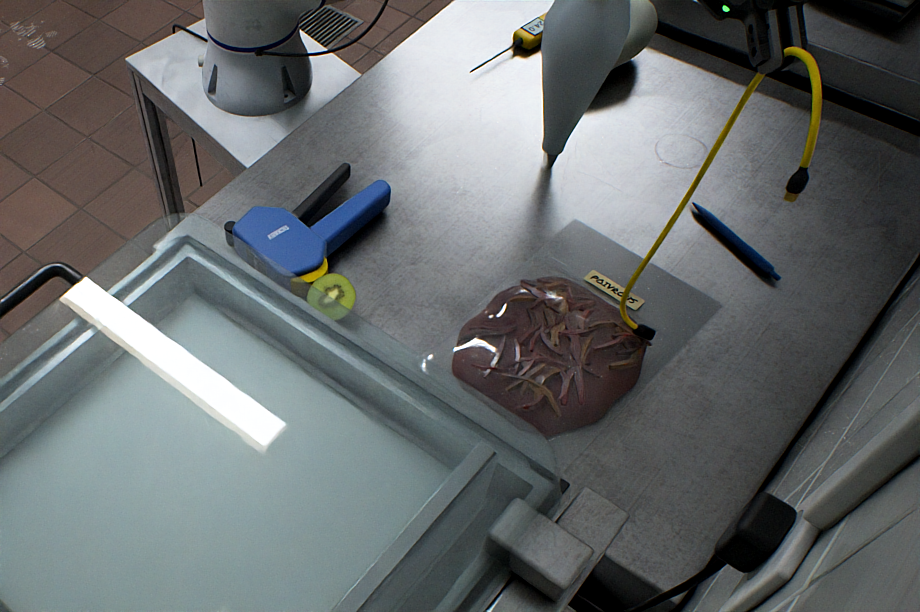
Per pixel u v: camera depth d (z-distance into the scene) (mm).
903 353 605
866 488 392
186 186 2323
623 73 1153
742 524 470
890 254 959
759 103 1103
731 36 1144
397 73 1188
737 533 471
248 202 1077
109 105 2526
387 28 2621
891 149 1044
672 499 823
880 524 346
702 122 1093
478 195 1054
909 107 1054
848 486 399
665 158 1064
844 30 1090
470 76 1173
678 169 1052
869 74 1060
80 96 2558
